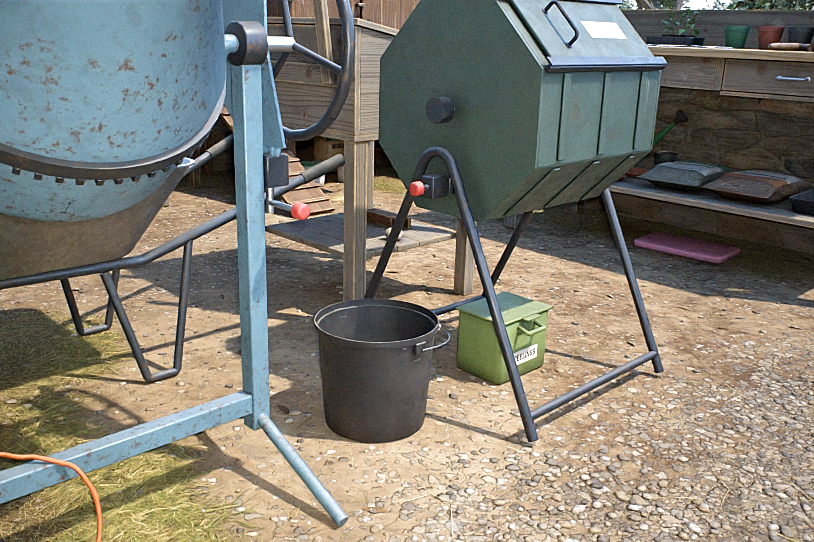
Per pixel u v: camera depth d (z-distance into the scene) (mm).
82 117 1015
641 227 3853
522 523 1497
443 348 2311
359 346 1671
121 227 1871
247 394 1580
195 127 1170
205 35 1095
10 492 1270
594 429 1861
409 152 1942
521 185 1733
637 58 1849
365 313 1934
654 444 1792
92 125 1028
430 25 1815
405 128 1936
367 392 1716
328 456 1707
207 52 1118
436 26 1803
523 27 1670
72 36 953
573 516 1524
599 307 2698
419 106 1888
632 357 2288
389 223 2779
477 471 1667
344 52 1351
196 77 1114
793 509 1566
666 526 1497
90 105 1011
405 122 1933
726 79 2918
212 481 1604
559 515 1526
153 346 2264
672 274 3108
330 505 1468
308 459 1694
